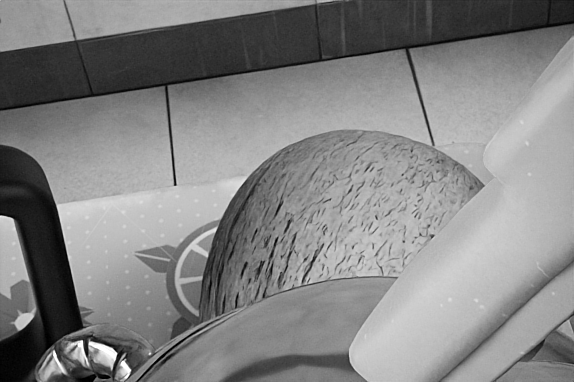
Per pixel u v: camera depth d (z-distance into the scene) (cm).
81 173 152.5
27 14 148.5
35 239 36.3
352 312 13.4
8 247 51.1
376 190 37.4
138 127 156.5
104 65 156.8
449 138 151.0
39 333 41.5
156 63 157.7
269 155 151.7
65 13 149.1
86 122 157.8
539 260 9.3
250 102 157.6
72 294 39.1
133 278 49.6
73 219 51.7
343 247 36.6
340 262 36.5
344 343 12.9
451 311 9.9
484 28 160.5
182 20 152.6
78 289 49.5
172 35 154.3
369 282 14.3
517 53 159.0
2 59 153.7
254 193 39.5
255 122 155.3
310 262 36.7
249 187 40.3
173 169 151.9
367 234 36.7
